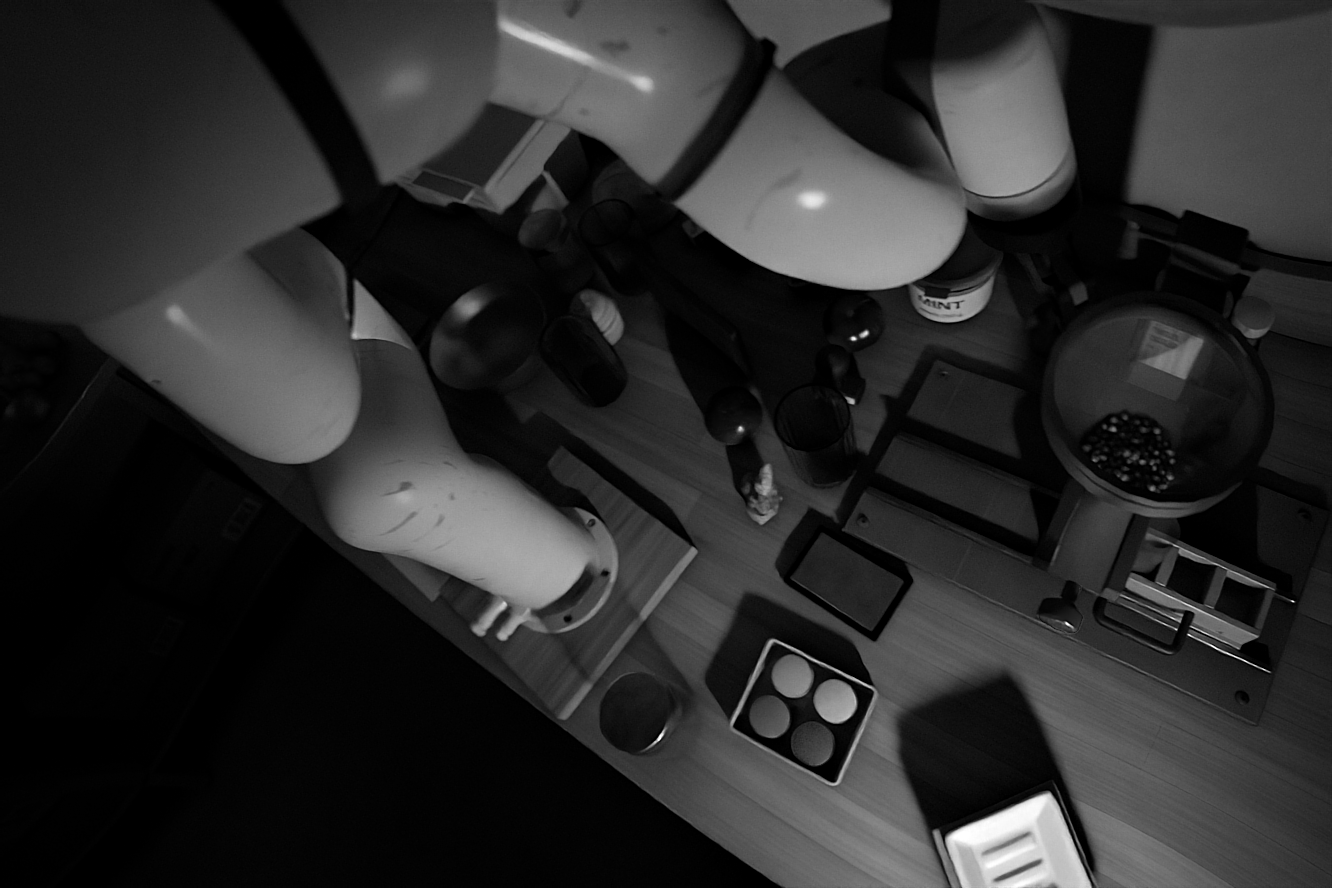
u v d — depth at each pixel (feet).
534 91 0.899
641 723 1.845
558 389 2.768
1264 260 1.849
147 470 5.745
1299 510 1.762
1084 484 1.220
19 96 0.535
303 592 6.495
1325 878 1.505
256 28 0.526
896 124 1.122
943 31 1.096
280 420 1.215
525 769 5.179
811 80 1.202
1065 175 1.320
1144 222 2.023
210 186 0.628
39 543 5.862
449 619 2.481
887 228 1.066
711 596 2.230
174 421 4.686
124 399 4.316
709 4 0.904
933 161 1.100
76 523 6.063
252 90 0.575
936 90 1.118
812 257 1.089
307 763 5.730
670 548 2.276
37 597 6.009
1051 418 1.222
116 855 5.907
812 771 1.877
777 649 2.088
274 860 5.424
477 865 4.968
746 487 2.281
